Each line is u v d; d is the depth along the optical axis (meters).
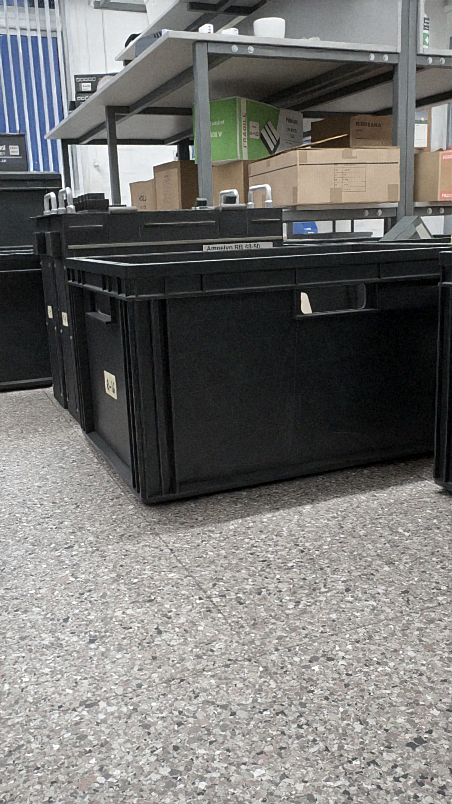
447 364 0.921
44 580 0.764
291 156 2.539
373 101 3.710
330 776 0.478
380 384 1.059
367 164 2.562
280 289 0.944
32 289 1.673
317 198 2.539
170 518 0.916
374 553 0.797
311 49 2.533
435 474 0.963
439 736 0.511
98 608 0.703
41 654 0.630
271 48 2.476
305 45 2.507
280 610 0.687
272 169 2.740
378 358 1.048
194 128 3.125
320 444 1.039
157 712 0.548
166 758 0.500
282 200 2.668
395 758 0.492
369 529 0.860
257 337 0.964
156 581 0.753
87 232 1.297
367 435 1.069
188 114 3.688
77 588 0.744
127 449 1.039
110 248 1.318
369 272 0.999
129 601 0.714
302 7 3.218
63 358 1.454
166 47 2.449
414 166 2.877
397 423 1.086
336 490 0.989
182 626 0.665
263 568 0.772
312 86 3.061
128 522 0.908
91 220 1.295
